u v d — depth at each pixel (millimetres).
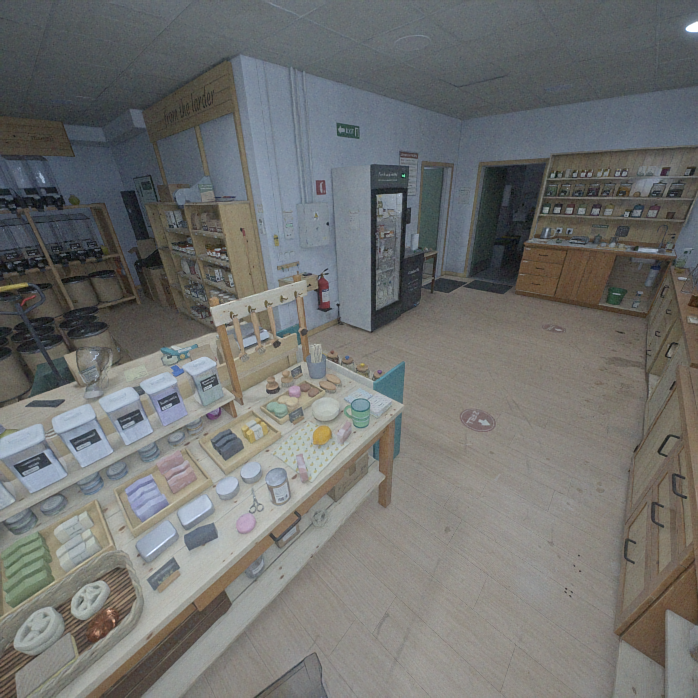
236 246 3072
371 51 2482
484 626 1317
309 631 1322
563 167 4563
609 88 3574
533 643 1258
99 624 734
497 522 1732
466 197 5681
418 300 4748
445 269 6514
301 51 2437
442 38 2286
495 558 1563
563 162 4541
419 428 2431
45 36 1978
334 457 1225
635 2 1820
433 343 3721
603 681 1144
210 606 1072
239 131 2750
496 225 6493
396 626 1329
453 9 1898
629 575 1290
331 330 4148
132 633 739
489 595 1419
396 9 1886
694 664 877
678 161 3765
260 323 3509
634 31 2187
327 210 3447
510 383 2934
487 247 6514
